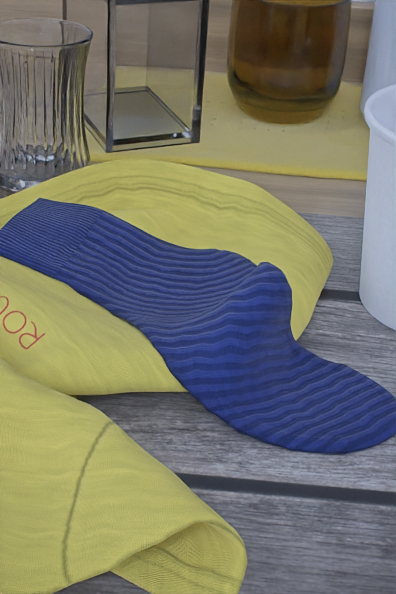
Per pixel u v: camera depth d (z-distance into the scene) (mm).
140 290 496
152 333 438
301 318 474
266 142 673
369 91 696
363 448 415
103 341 426
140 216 540
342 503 389
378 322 498
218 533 347
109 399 435
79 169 553
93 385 416
